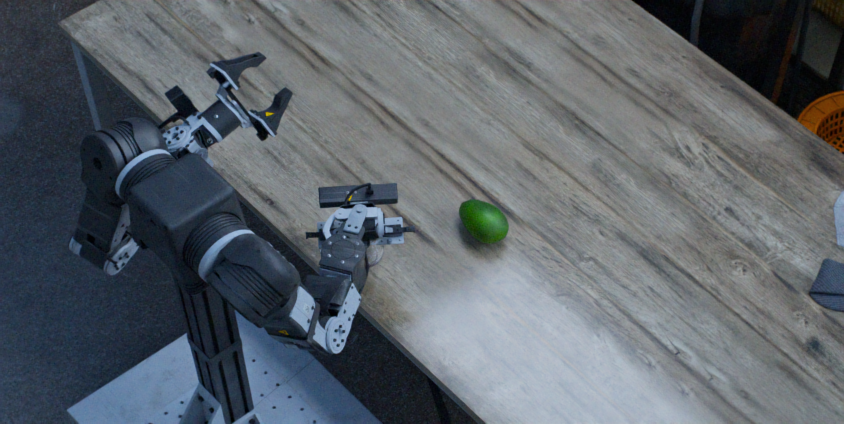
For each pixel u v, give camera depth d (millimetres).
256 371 2988
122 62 3127
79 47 3174
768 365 2721
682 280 2823
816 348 2741
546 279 2826
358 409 2951
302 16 3197
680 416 2664
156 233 2304
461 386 2699
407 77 3102
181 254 2303
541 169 2969
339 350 2469
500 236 2832
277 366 3006
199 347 2642
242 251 2257
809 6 3620
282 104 2695
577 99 3068
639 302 2797
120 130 2396
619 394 2689
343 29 3177
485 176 2960
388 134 3019
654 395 2688
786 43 3318
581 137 3014
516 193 2937
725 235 2880
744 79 3571
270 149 2999
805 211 2911
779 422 2657
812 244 2868
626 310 2787
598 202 2924
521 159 2983
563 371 2715
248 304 2263
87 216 2488
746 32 3427
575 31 3172
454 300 2800
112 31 3175
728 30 3414
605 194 2935
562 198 2930
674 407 2674
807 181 2951
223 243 2271
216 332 2587
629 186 2946
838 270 2823
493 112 3050
